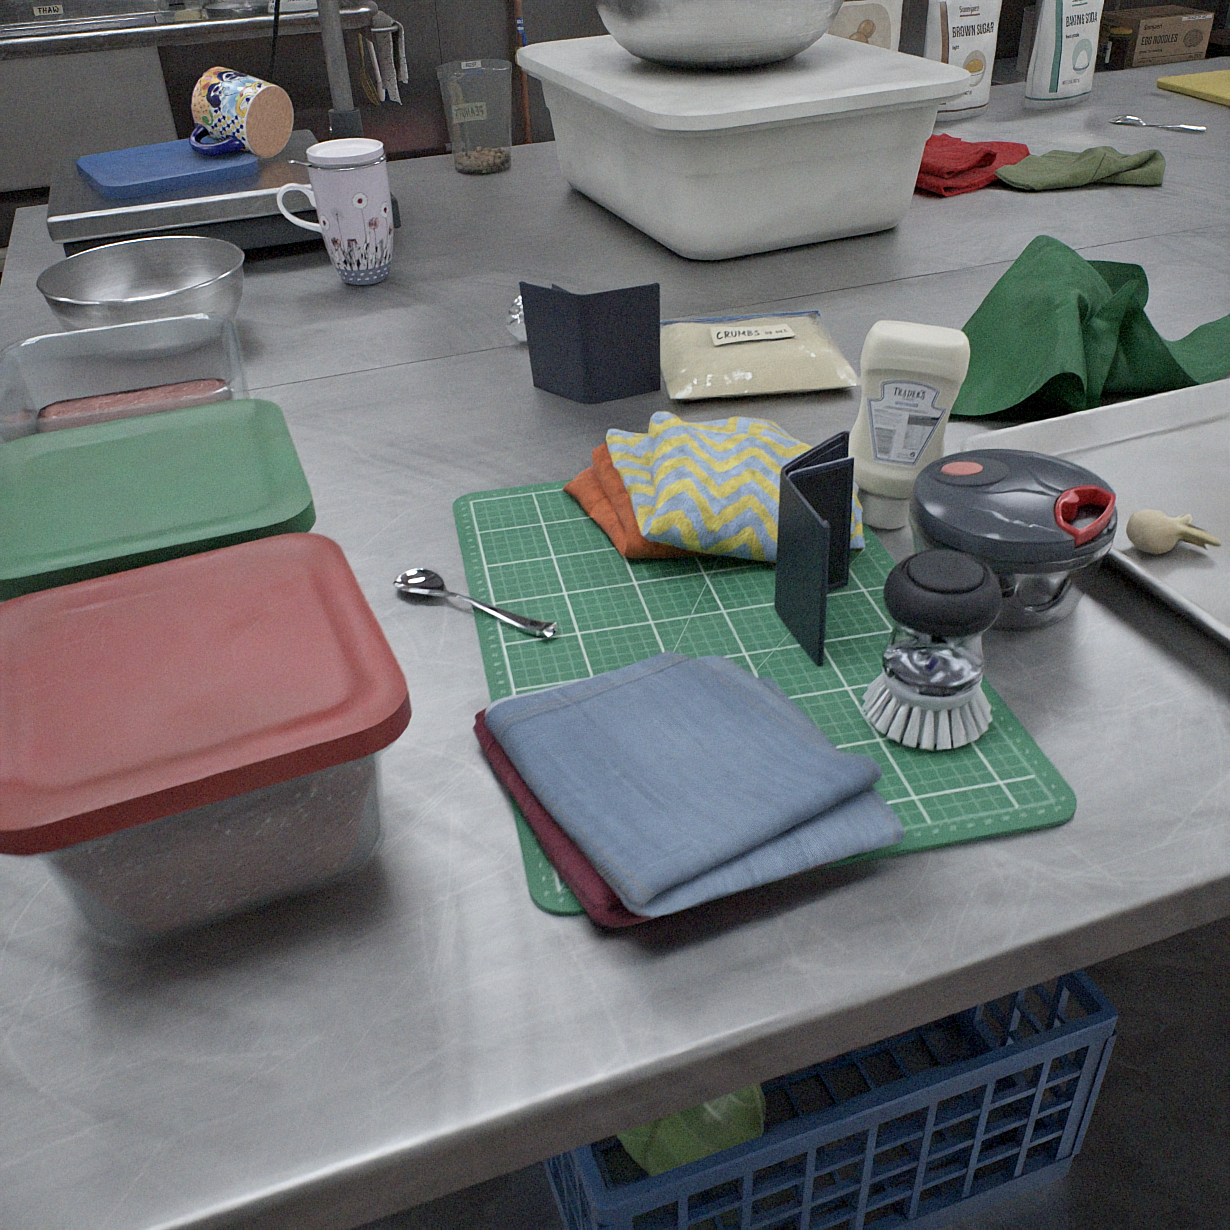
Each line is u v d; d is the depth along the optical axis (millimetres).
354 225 1343
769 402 1087
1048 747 685
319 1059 532
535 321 1088
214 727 542
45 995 567
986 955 568
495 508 936
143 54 3267
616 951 576
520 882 615
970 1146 1064
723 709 674
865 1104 964
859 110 1326
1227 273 1318
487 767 690
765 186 1364
